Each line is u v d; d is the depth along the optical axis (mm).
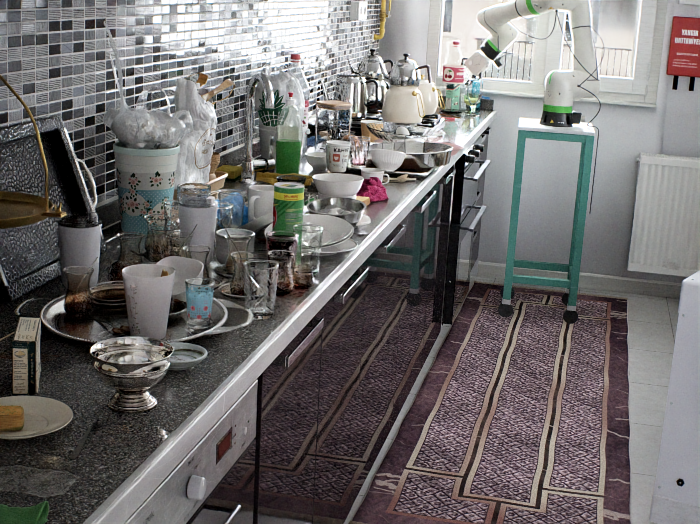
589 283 5830
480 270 5947
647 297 5730
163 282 1851
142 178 2585
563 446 3780
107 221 2692
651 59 5534
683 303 3066
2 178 2145
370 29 5547
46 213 1778
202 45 3253
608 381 4439
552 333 5021
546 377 4446
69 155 2367
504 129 5753
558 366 4584
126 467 1408
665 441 3180
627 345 4908
